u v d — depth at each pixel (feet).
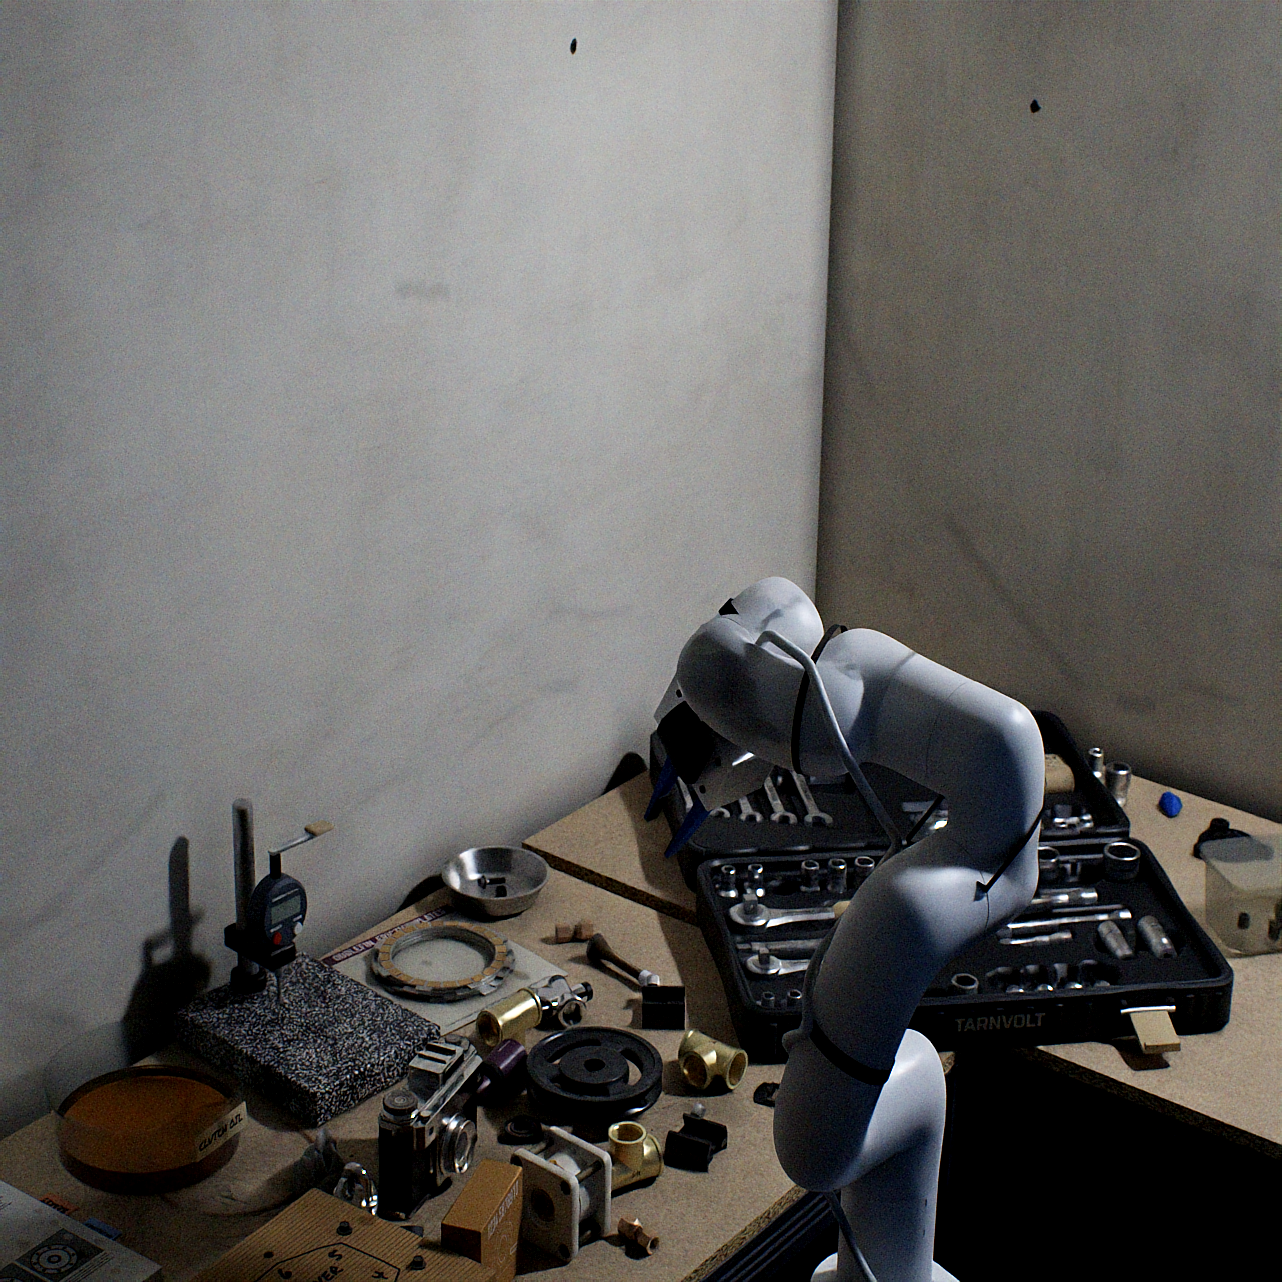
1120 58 9.319
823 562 10.708
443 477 8.652
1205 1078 7.959
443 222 8.385
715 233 9.653
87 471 7.345
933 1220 6.856
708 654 6.547
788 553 10.538
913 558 10.423
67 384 7.216
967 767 6.221
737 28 9.498
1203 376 9.423
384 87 8.023
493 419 8.805
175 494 7.651
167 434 7.573
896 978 6.127
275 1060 7.720
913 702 6.328
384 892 8.846
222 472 7.794
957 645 10.391
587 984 8.254
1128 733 9.989
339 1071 7.675
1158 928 8.527
